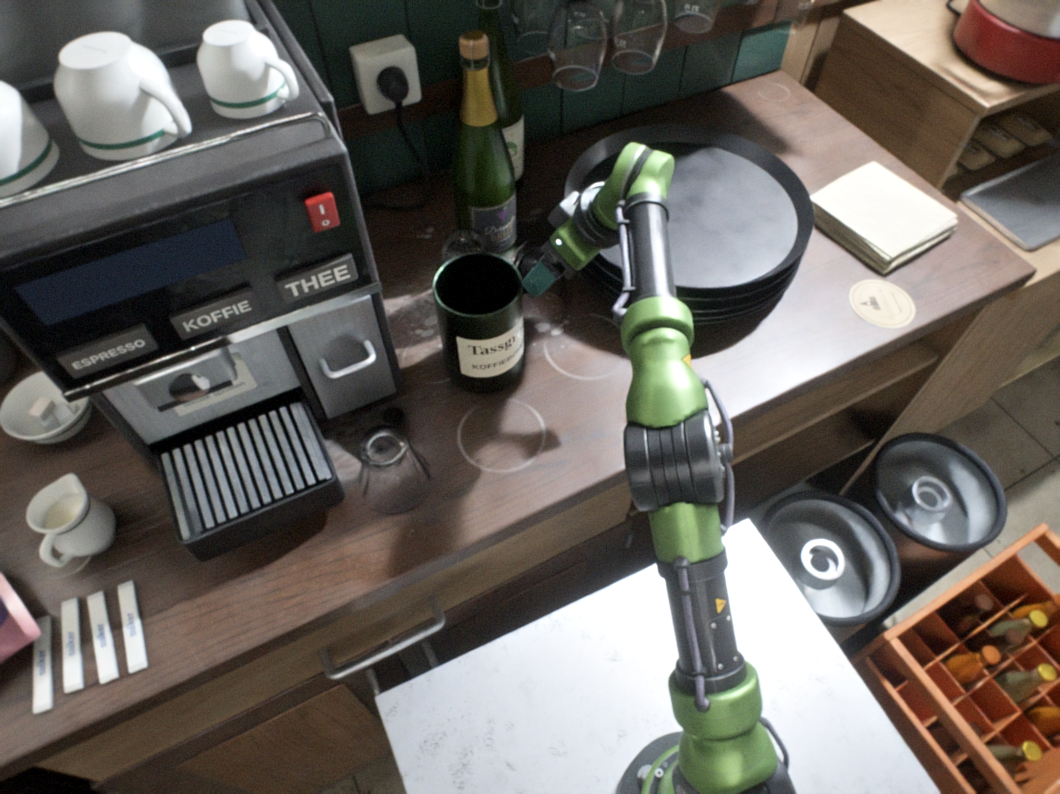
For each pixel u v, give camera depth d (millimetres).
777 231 974
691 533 535
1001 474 1883
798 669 875
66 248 464
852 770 809
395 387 870
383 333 787
